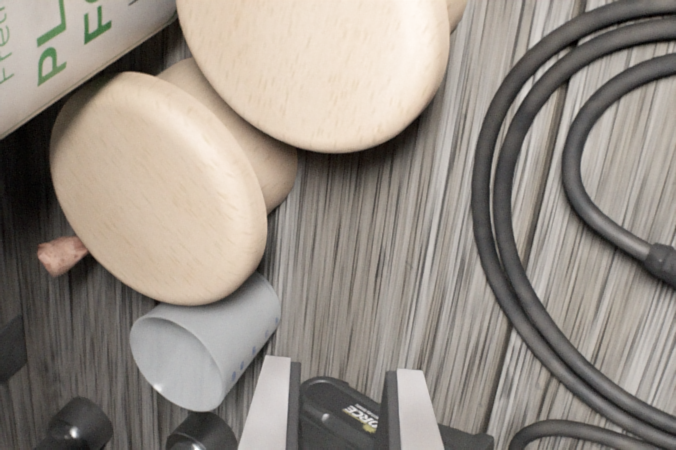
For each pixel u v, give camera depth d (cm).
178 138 45.9
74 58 41.6
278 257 55.2
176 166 46.5
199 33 42.6
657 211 44.2
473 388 53.5
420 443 21.3
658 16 40.2
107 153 48.0
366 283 53.4
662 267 43.3
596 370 49.1
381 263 52.4
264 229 48.0
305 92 41.5
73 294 64.4
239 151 46.6
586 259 47.0
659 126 42.4
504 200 46.7
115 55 44.3
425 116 47.3
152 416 66.6
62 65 41.1
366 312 54.3
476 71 45.0
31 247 64.2
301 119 42.3
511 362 51.6
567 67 42.2
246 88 42.8
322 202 52.2
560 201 46.2
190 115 45.9
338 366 57.0
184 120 45.8
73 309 65.1
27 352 69.6
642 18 40.6
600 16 40.6
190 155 46.0
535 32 42.9
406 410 22.1
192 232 48.0
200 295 49.9
